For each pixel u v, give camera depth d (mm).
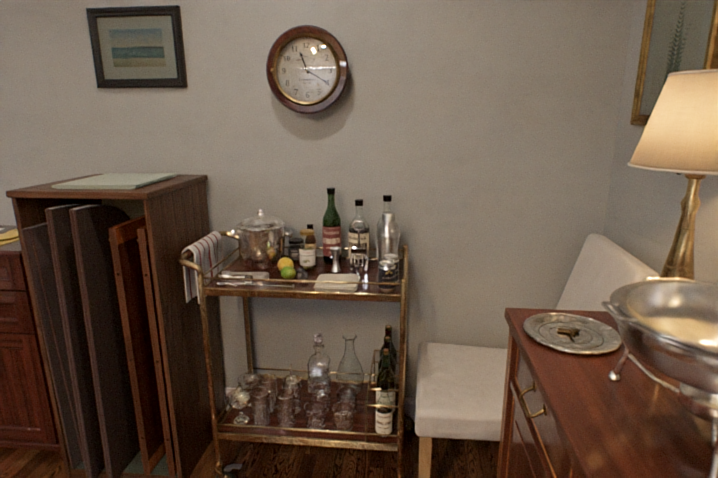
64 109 1997
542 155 1840
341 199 1970
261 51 1850
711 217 1217
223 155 1975
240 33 1841
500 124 1826
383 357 1782
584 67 1743
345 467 1938
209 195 2027
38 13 1904
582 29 1712
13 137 2054
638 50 1631
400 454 1707
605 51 1722
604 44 1717
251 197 2009
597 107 1774
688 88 908
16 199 1597
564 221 1896
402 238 1986
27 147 2059
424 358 1837
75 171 2064
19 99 2006
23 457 2005
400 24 1772
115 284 1748
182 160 1999
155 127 1975
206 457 1999
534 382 1019
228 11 1825
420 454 1562
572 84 1763
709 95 883
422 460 1567
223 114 1930
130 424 1893
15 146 2064
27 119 2026
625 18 1688
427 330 2082
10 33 1937
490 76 1786
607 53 1723
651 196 1521
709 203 1227
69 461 1879
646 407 812
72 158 2050
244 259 1832
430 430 1519
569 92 1771
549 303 1991
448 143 1865
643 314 813
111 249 1609
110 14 1855
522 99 1795
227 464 1958
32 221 1667
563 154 1830
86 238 1577
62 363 1766
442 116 1841
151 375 1836
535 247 1936
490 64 1775
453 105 1827
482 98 1809
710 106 882
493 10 1727
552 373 919
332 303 2097
